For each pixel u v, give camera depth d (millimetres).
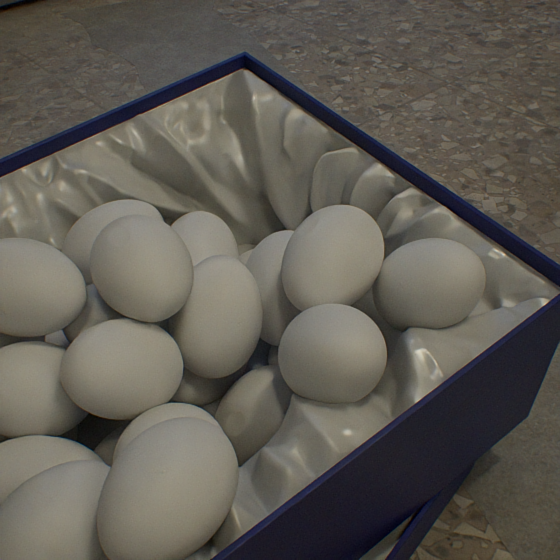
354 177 419
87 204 423
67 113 786
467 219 383
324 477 283
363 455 292
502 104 782
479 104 783
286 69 854
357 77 836
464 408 340
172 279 323
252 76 464
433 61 864
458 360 325
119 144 434
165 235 334
